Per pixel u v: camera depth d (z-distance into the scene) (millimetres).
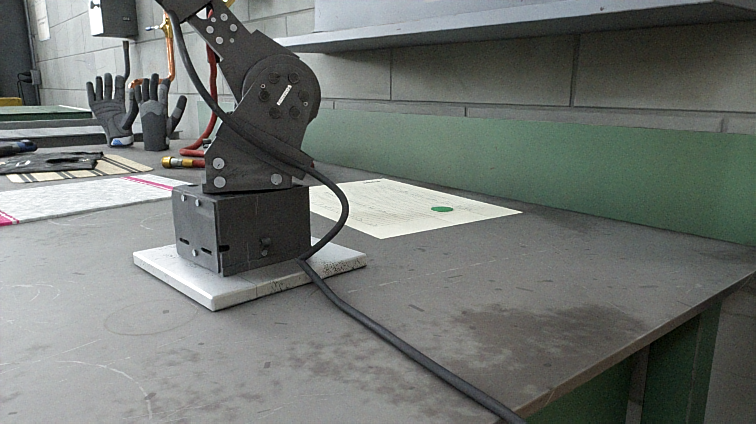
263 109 469
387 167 1061
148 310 430
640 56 713
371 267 530
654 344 610
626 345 372
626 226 681
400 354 359
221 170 469
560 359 353
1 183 978
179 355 358
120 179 991
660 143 656
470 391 306
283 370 340
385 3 1051
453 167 925
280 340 379
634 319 413
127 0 2239
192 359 353
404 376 332
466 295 460
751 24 614
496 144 848
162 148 1449
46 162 1119
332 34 912
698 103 668
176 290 471
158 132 1439
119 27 2239
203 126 1747
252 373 336
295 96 474
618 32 731
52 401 307
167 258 516
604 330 394
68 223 697
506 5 839
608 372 573
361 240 621
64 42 3449
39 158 1203
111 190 888
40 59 4214
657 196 668
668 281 492
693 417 602
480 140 871
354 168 1146
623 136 690
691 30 662
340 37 896
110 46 2648
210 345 372
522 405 303
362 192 893
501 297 455
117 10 2223
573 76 791
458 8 914
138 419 290
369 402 305
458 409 299
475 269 524
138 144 1606
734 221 606
